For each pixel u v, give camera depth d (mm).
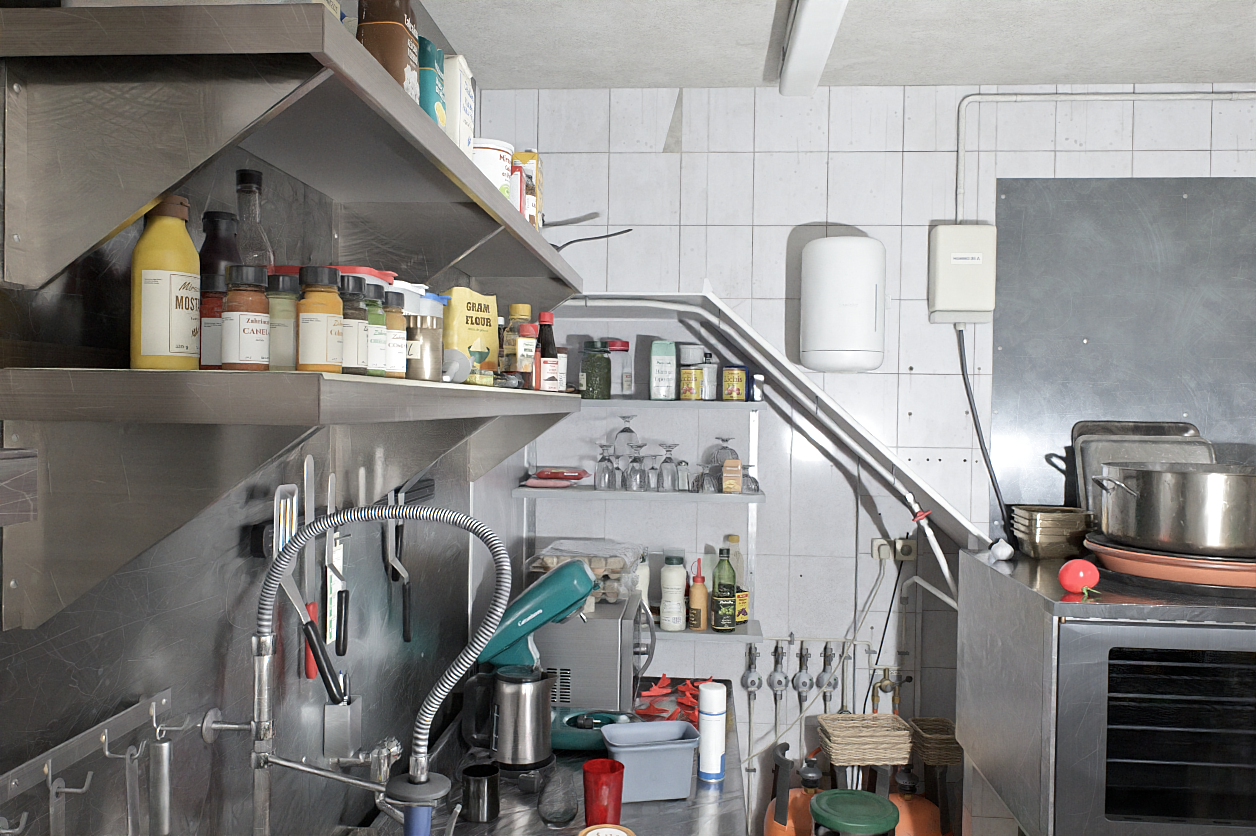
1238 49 2318
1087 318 2584
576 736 2407
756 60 2442
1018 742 2063
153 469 889
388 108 1001
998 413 2606
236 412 842
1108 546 2114
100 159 889
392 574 1957
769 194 2645
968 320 2541
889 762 3096
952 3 2080
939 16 2150
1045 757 1902
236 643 1322
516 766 2239
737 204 2652
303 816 1556
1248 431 2555
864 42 2310
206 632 1240
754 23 2206
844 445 3387
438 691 1129
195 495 887
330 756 1630
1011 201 2595
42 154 893
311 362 935
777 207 2644
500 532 3069
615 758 2105
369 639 1853
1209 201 2555
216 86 880
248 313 940
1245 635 1844
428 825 1138
